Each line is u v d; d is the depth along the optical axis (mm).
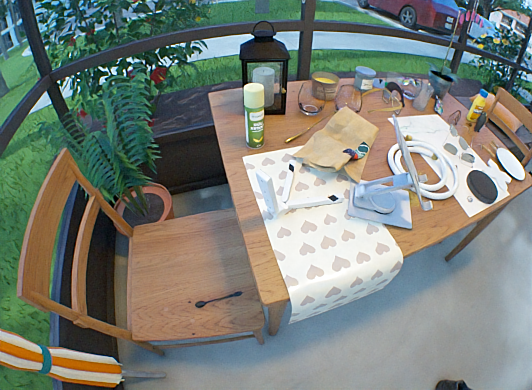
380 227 546
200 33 894
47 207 456
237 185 626
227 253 800
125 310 1062
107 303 1028
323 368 923
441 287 1131
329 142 677
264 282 469
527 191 1594
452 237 1333
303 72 1167
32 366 313
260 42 666
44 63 705
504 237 1300
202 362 936
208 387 861
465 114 932
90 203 642
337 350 974
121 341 956
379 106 894
